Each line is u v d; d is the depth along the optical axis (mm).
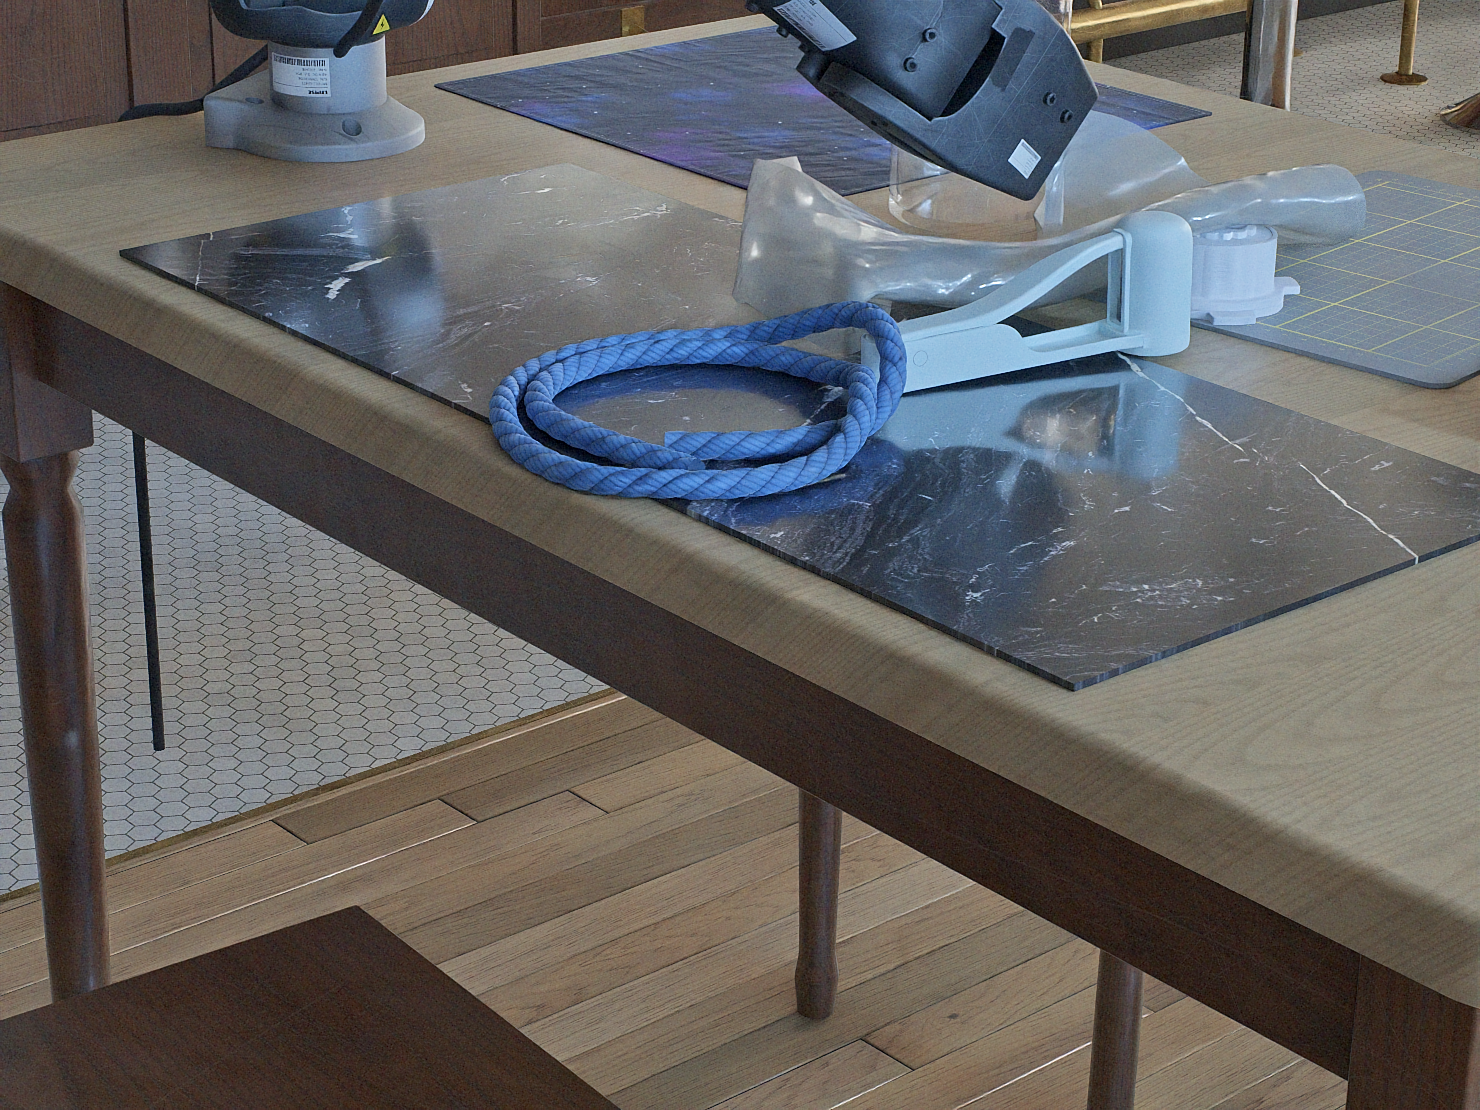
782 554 1151
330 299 1436
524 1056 1369
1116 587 1122
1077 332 1376
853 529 1173
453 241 1528
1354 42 5389
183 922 2415
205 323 1415
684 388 1324
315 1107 1328
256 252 1506
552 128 1753
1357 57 5281
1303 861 948
